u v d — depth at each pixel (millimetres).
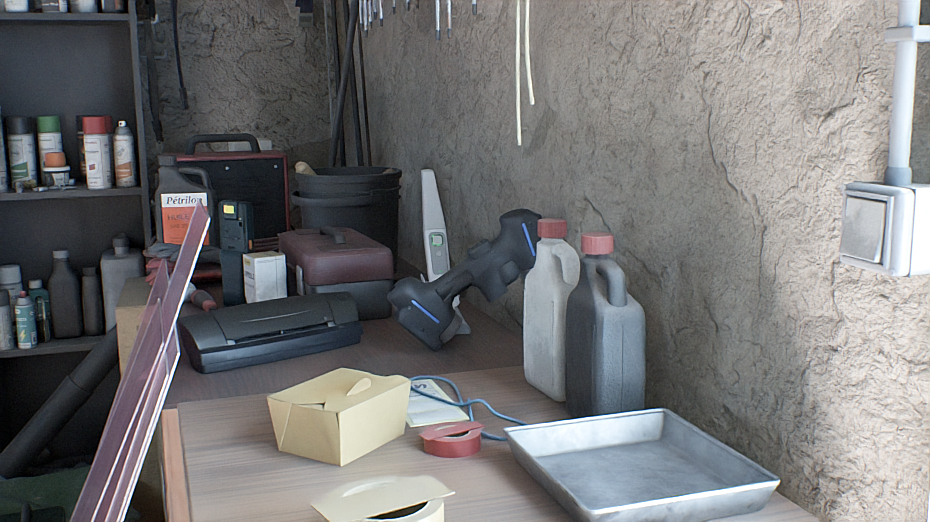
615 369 1101
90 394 2720
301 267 1746
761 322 1051
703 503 891
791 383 1008
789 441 1015
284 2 3119
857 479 930
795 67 974
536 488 982
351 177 2022
